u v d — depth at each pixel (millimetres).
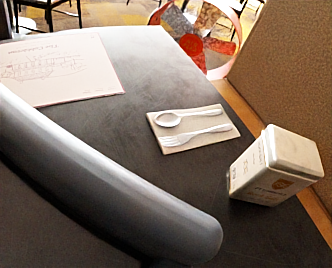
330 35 651
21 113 186
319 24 675
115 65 559
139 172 388
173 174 404
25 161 194
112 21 2203
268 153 315
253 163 353
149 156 415
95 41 607
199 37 1337
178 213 172
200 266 307
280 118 954
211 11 1291
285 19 793
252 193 372
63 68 500
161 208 171
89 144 394
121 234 199
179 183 396
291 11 757
